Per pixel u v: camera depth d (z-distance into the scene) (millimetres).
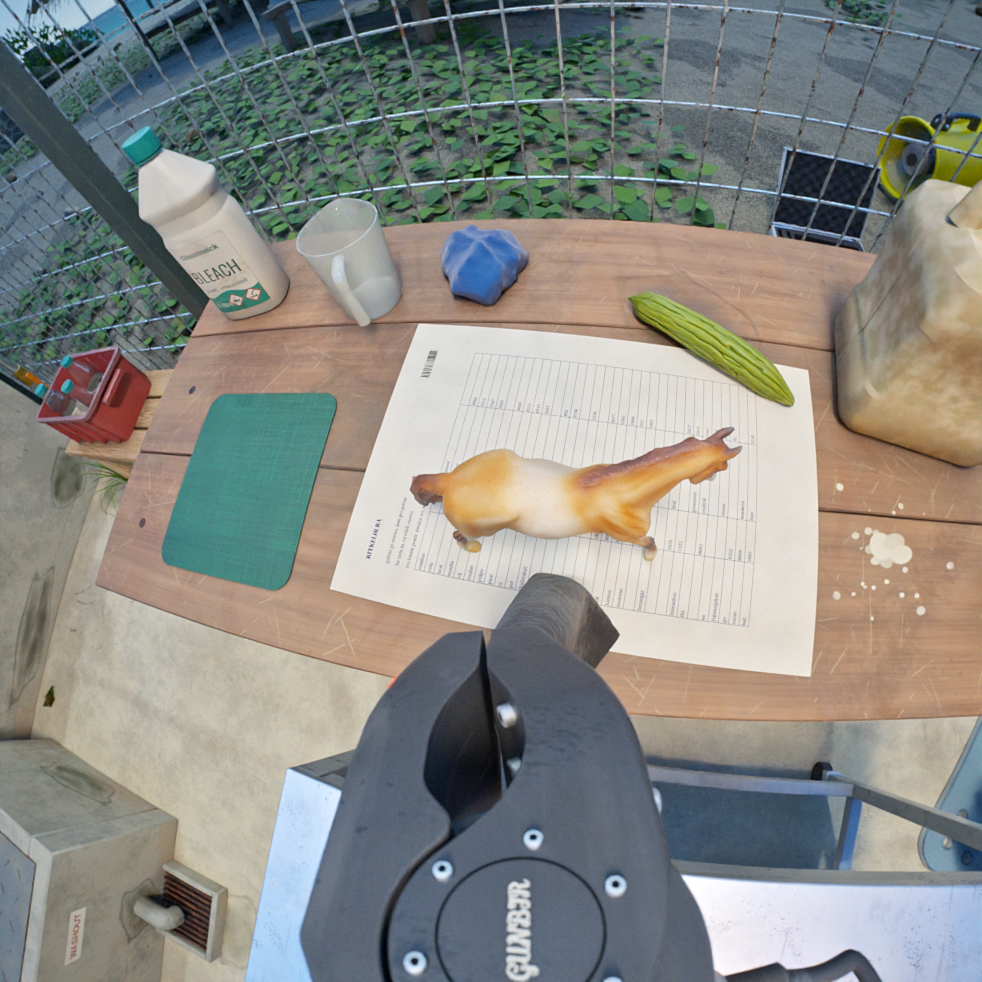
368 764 89
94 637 1321
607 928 53
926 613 309
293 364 521
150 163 354
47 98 427
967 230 212
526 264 521
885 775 825
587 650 350
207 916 912
